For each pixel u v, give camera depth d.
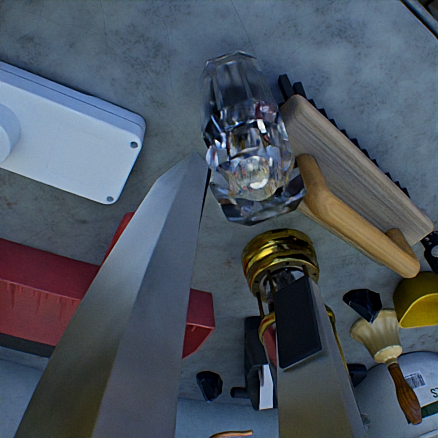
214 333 0.486
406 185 0.385
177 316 0.053
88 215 0.324
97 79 0.249
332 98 0.303
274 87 0.286
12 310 0.376
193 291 0.416
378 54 0.285
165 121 0.284
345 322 0.537
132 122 0.261
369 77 0.297
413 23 0.272
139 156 0.299
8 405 0.404
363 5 0.256
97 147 0.250
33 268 0.316
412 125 0.337
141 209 0.088
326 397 0.092
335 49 0.275
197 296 0.414
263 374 0.477
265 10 0.246
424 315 0.518
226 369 0.558
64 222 0.322
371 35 0.273
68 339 0.052
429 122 0.338
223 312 0.460
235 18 0.245
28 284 0.302
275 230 0.384
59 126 0.232
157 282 0.053
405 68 0.297
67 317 0.402
